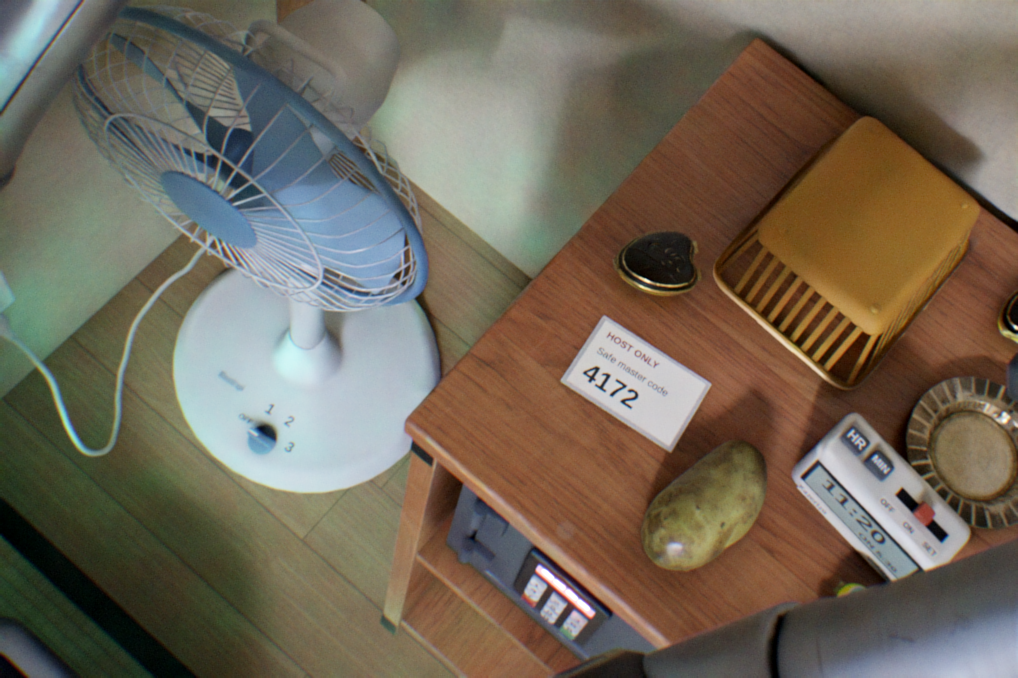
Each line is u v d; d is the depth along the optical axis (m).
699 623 0.995
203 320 1.771
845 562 1.032
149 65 1.118
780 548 1.028
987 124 1.138
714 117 1.179
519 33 1.501
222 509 1.710
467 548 1.257
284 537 1.708
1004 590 0.588
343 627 1.674
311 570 1.696
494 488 1.013
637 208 1.130
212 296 1.788
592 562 1.001
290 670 1.644
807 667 0.623
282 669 1.643
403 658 1.670
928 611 0.605
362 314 1.802
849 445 0.991
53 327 1.717
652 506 0.997
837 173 1.079
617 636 1.189
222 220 1.164
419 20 1.620
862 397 1.091
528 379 1.052
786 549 1.029
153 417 1.744
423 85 1.725
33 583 1.639
